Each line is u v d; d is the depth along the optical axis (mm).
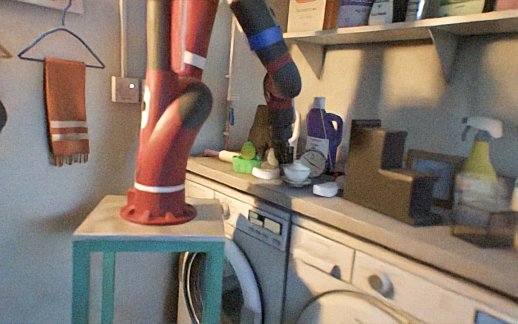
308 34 1514
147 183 1022
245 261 1316
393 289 923
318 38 1558
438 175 1134
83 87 1272
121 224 1002
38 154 1288
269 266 1249
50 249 1374
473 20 1096
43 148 1294
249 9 1043
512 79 1251
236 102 1774
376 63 1576
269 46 1076
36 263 1355
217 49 1652
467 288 807
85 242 933
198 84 1049
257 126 1690
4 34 1175
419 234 887
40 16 1222
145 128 1019
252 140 1695
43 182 1315
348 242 1007
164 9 963
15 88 1215
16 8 1183
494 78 1285
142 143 1029
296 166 1216
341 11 1470
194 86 1036
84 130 1294
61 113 1240
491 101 1294
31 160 1279
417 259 908
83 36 1307
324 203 1068
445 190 1128
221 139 1760
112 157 1445
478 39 1311
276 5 1817
